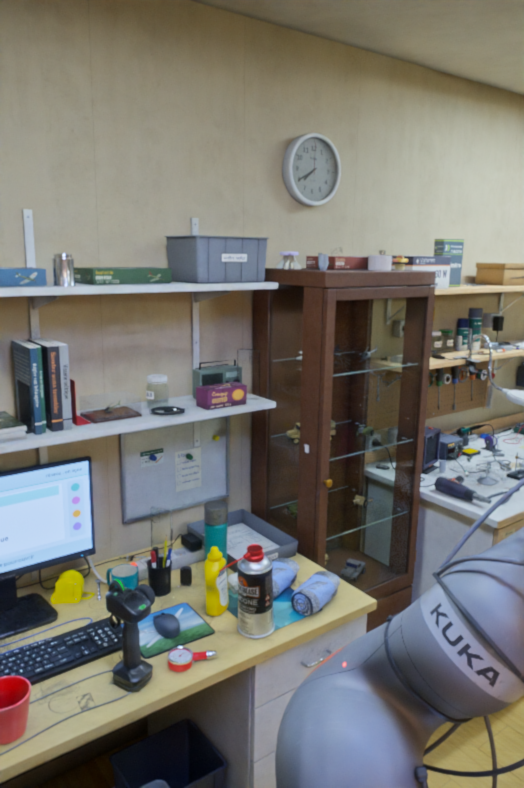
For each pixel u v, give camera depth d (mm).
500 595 621
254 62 2078
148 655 1586
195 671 1533
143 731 2313
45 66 1699
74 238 1832
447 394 2995
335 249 2445
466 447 3013
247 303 2243
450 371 2975
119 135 1854
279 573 1859
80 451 1967
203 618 1754
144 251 1970
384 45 2291
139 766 1878
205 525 1933
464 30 2124
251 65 2073
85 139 1798
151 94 1889
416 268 2422
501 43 2248
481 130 2835
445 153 2720
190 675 1518
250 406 2015
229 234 2144
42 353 1679
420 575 2578
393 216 2601
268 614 1665
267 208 2218
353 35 2191
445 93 2650
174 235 2022
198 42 1948
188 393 2165
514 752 2266
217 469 2289
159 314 2042
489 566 652
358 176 2445
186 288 1796
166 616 1695
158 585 1848
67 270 1602
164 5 1862
